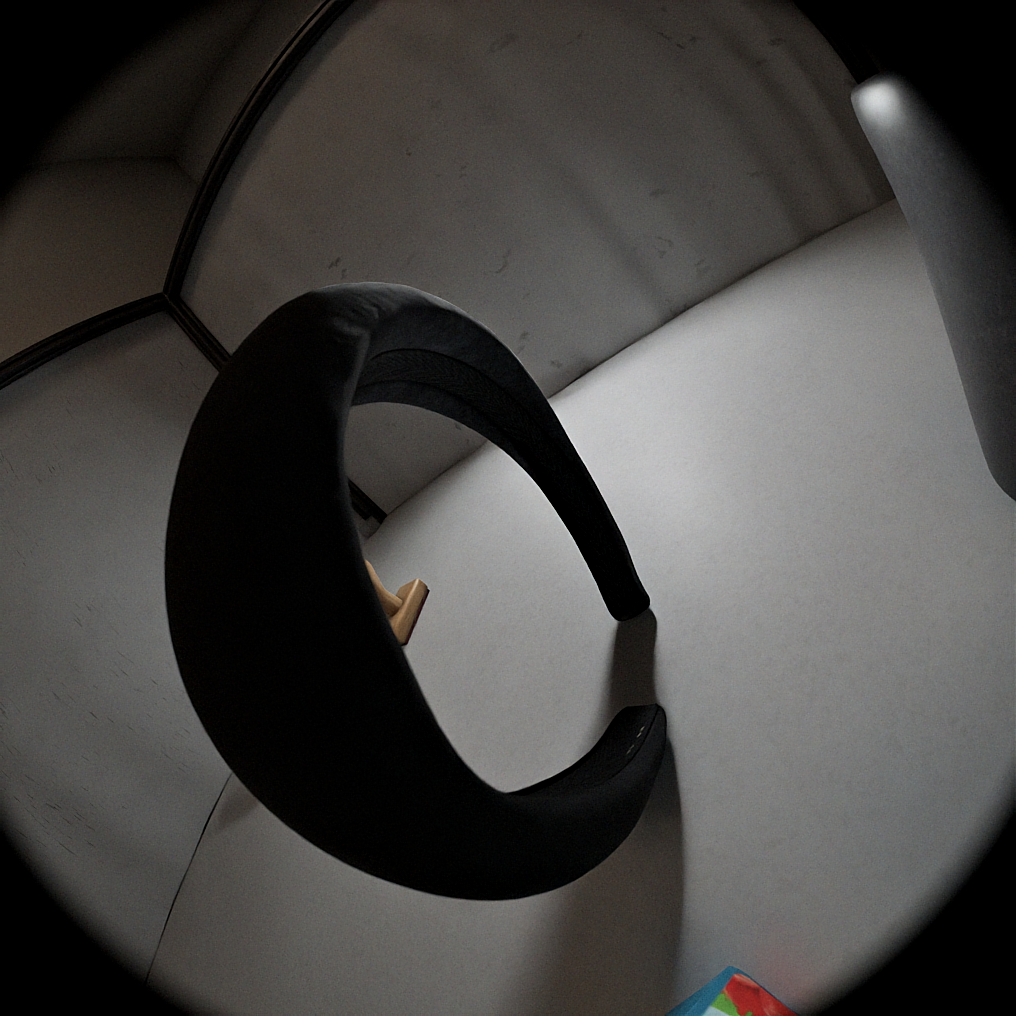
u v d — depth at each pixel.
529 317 0.443
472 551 0.305
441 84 0.240
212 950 0.081
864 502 0.091
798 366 0.164
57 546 0.241
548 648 0.164
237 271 0.440
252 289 0.461
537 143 0.289
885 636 0.062
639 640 0.132
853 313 0.147
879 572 0.074
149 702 0.280
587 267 0.382
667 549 0.156
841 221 0.232
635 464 0.226
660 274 0.368
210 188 0.313
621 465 0.237
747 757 0.072
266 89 0.210
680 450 0.201
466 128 0.283
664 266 0.359
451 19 0.167
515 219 0.358
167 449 0.424
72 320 0.333
